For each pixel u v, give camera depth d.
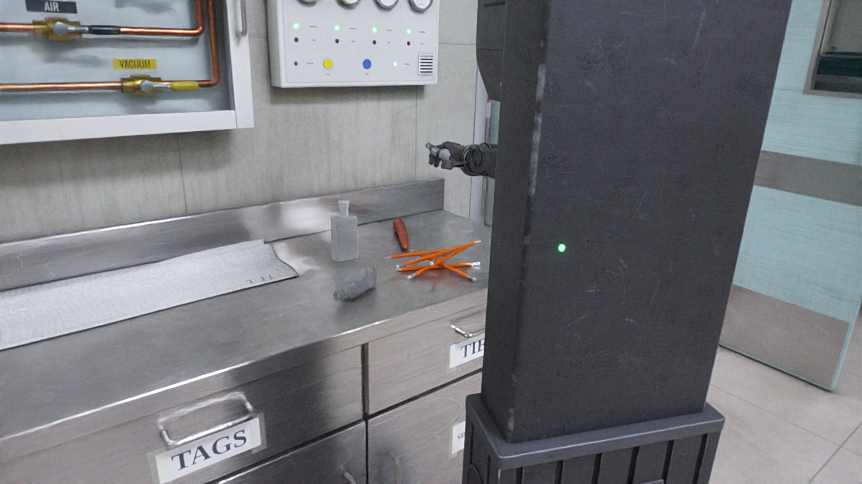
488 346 0.598
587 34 0.445
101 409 0.719
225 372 0.814
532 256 0.497
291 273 1.144
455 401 1.168
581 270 0.516
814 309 2.318
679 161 0.507
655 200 0.513
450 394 1.152
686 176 0.514
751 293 2.509
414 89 1.481
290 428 0.930
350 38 1.265
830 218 2.214
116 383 0.769
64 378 0.775
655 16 0.455
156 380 0.780
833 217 2.205
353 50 1.277
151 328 0.917
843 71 2.310
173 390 0.773
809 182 2.249
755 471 1.873
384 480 1.101
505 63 0.510
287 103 1.278
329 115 1.351
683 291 0.557
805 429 2.093
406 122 1.495
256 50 1.203
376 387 1.025
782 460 1.928
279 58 1.183
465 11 1.514
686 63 0.477
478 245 1.353
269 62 1.228
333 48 1.246
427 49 1.400
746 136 0.518
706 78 0.487
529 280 0.504
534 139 0.464
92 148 1.064
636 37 0.457
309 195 1.377
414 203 1.564
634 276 0.535
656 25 0.458
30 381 0.765
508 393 0.550
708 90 0.491
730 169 0.525
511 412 0.550
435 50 1.416
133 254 1.146
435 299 1.060
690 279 0.555
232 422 0.819
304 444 0.962
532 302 0.513
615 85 0.466
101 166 1.082
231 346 0.873
